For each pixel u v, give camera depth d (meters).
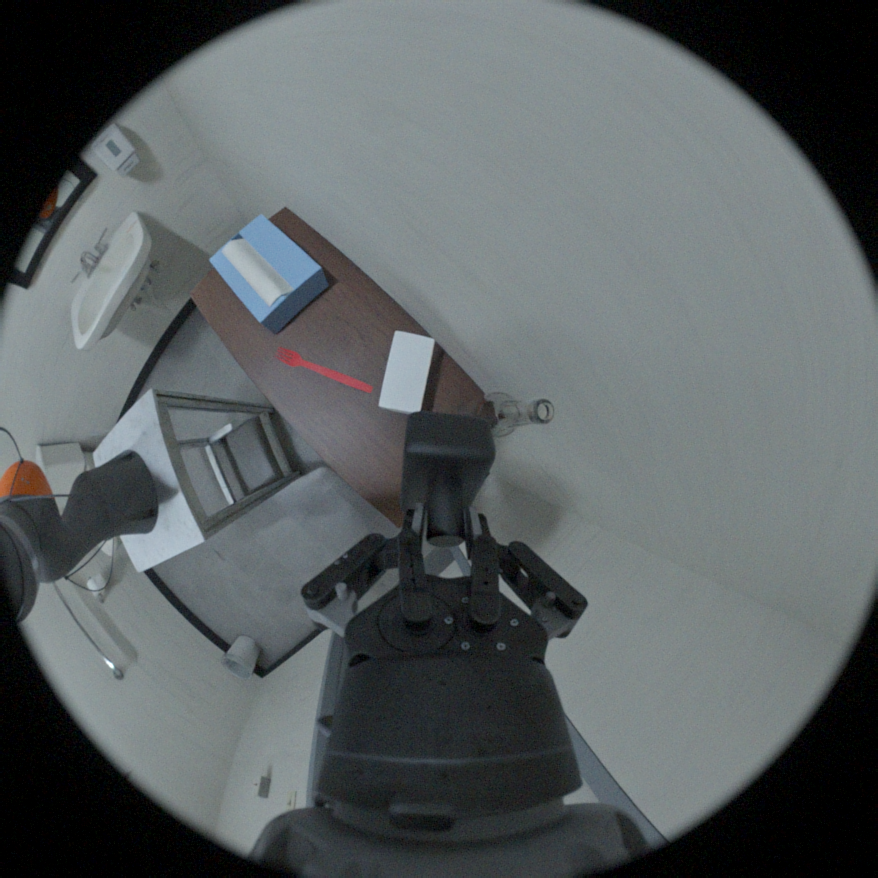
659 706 0.152
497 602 0.089
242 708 0.752
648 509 0.312
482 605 0.087
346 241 0.379
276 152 0.199
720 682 0.102
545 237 0.147
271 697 0.830
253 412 0.977
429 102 0.077
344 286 0.436
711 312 0.087
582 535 0.593
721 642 0.151
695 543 0.243
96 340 0.289
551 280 0.180
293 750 0.403
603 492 0.411
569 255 0.146
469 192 0.151
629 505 0.358
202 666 0.790
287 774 0.276
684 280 0.089
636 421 0.223
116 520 0.246
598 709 0.222
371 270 0.421
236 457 1.149
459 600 0.099
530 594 0.116
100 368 0.516
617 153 0.056
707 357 0.109
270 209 0.462
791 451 0.067
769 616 0.101
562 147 0.074
